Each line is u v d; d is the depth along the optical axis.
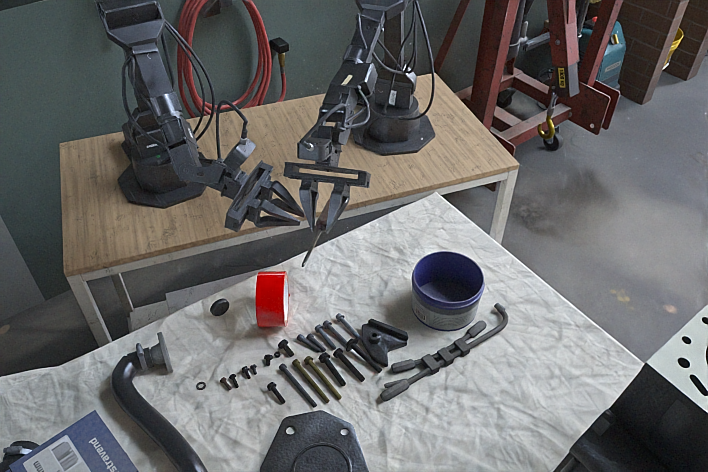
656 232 2.443
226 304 1.129
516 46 2.485
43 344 2.045
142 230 1.298
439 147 1.516
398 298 1.170
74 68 1.789
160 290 2.218
